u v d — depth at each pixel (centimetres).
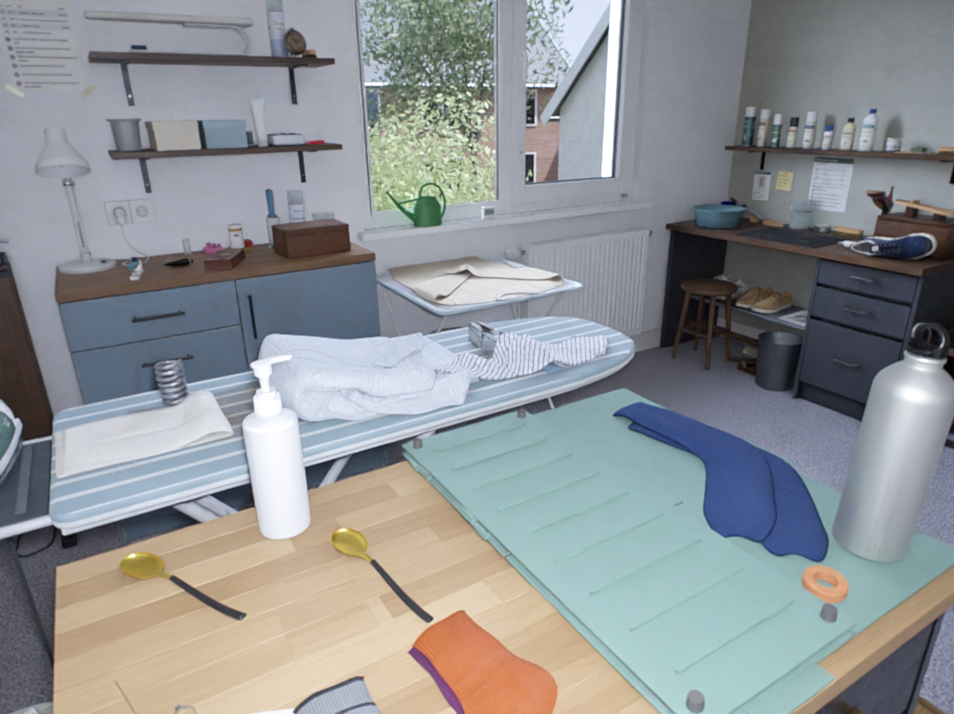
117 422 105.4
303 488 81.9
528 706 55.8
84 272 208.0
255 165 243.3
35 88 202.4
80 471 91.4
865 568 73.0
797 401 318.1
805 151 324.9
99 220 222.4
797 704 56.6
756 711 56.0
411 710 58.3
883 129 306.2
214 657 64.3
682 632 62.4
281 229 223.3
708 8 335.7
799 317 337.2
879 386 69.8
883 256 277.4
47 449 103.6
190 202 235.6
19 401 214.1
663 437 101.4
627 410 108.4
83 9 202.8
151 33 213.9
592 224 339.1
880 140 308.3
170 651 65.1
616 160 341.1
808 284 354.6
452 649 62.0
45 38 200.0
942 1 276.0
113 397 201.8
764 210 368.6
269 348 118.6
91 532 226.1
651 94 333.2
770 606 65.5
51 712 82.1
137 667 63.3
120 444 98.5
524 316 324.5
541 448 96.8
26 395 214.7
